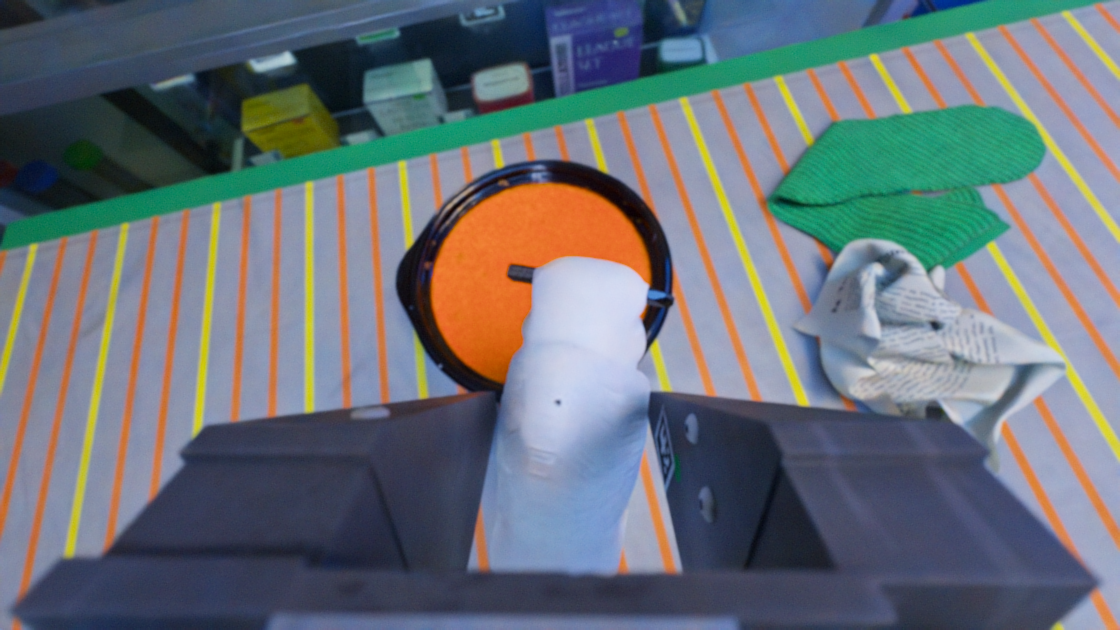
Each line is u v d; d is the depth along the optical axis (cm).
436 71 102.9
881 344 30.1
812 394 31.2
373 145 42.4
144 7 44.7
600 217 32.0
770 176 37.4
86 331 38.1
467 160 40.8
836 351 30.6
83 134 102.7
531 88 96.8
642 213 30.2
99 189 118.8
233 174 42.7
